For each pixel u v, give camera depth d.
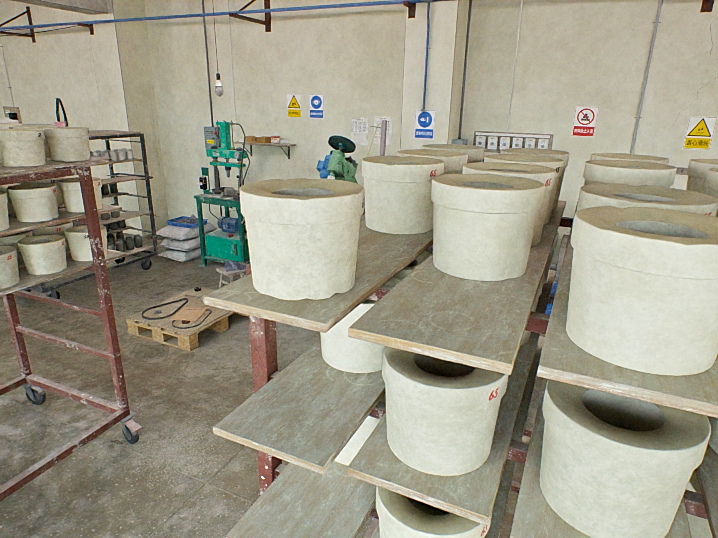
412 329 0.663
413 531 0.745
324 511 0.976
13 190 2.099
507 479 1.070
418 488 0.715
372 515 1.012
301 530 0.932
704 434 0.592
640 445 0.570
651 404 0.672
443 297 0.775
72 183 2.293
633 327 0.556
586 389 0.697
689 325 0.536
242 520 0.952
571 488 0.640
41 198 2.142
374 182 1.122
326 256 0.732
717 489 0.725
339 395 0.936
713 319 0.537
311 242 0.715
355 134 5.410
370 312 0.714
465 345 0.623
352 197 0.726
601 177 1.140
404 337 0.640
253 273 0.782
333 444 0.803
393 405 0.749
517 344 0.628
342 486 1.041
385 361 0.755
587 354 0.607
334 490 1.029
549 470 0.678
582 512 0.636
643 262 0.525
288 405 0.903
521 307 0.743
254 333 0.997
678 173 4.208
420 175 1.087
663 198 0.814
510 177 0.924
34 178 2.013
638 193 0.838
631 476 0.585
